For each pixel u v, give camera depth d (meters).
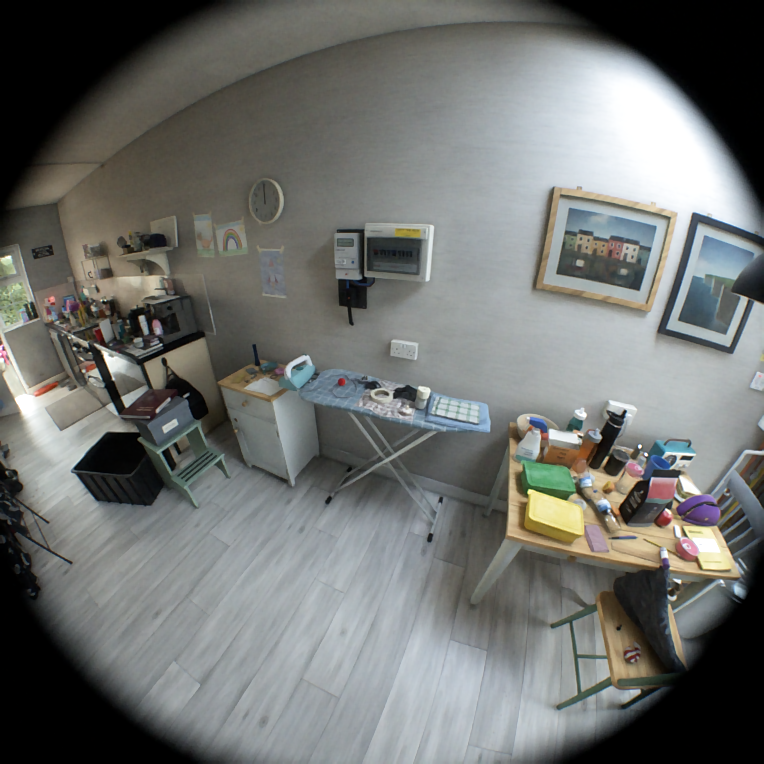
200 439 1.810
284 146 1.193
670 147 0.632
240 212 1.469
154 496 1.653
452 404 1.293
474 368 1.380
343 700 0.851
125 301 2.461
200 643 0.972
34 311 2.524
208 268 1.771
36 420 2.224
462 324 1.302
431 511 1.752
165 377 1.853
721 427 0.953
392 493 1.879
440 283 1.253
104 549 1.264
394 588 1.314
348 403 1.332
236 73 0.998
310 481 1.945
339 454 2.090
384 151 1.061
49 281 2.623
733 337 0.790
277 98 1.074
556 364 1.206
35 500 1.403
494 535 1.586
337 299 1.501
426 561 1.450
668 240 0.777
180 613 1.073
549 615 1.136
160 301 1.693
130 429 2.293
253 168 1.307
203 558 1.362
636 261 0.876
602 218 0.865
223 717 0.719
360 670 0.965
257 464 1.919
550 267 1.032
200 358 2.122
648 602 0.682
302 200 1.304
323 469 2.054
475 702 0.833
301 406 1.791
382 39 0.807
